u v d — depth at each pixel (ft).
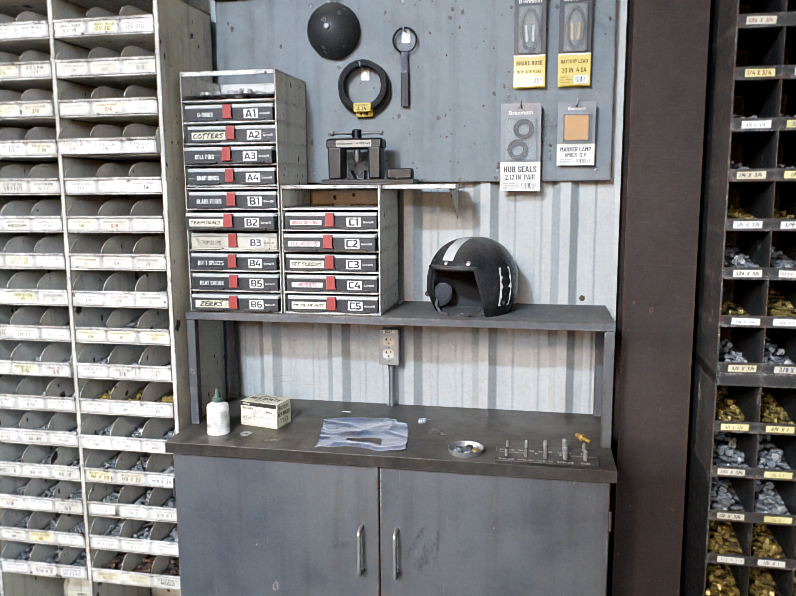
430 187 6.306
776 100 5.536
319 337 7.649
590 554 5.865
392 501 6.132
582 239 6.992
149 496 7.367
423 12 6.831
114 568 7.297
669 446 6.530
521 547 5.969
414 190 7.163
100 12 6.573
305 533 6.332
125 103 6.405
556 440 6.367
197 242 6.705
